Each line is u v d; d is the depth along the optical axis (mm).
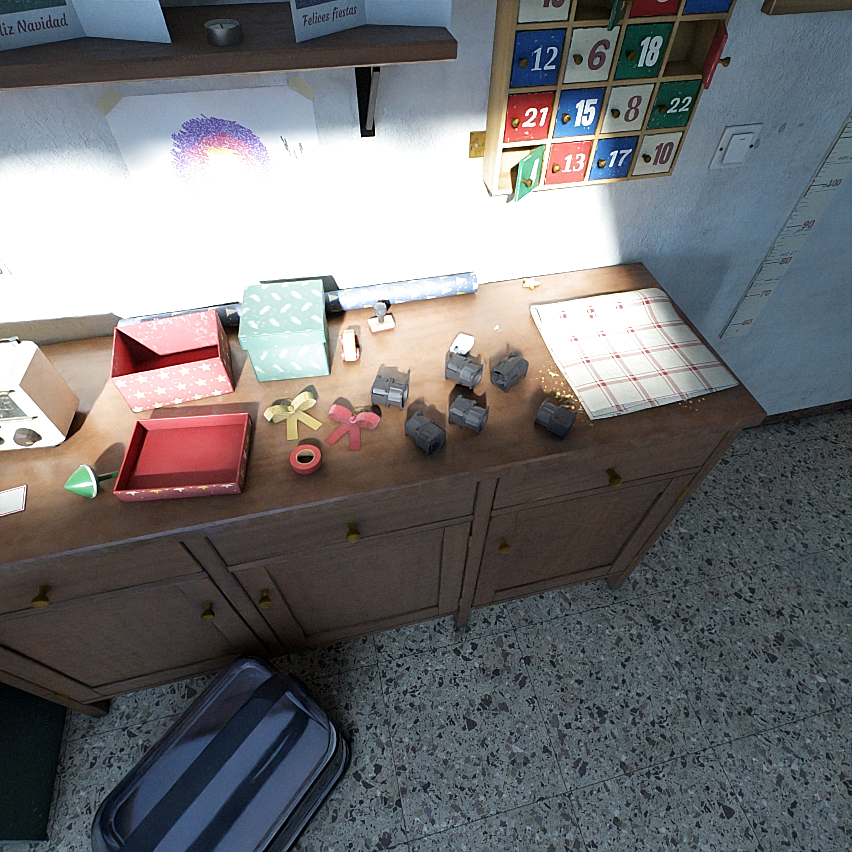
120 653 1107
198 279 987
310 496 801
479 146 916
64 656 1053
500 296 1114
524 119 835
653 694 1420
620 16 739
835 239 1319
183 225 902
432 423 843
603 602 1576
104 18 584
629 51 794
